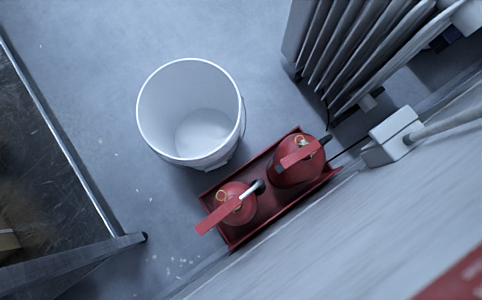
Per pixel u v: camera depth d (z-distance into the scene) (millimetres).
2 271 424
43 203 853
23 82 928
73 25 1209
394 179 440
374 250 263
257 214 1013
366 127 1071
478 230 189
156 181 1072
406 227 263
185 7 1199
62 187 859
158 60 1161
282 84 1118
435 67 1101
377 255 250
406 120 551
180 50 1165
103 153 1101
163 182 1070
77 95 1150
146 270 1016
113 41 1186
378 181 496
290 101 1104
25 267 466
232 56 1149
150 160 1088
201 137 1088
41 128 896
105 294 1008
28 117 905
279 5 1180
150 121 840
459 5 490
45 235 835
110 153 1100
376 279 216
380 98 1089
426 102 1073
